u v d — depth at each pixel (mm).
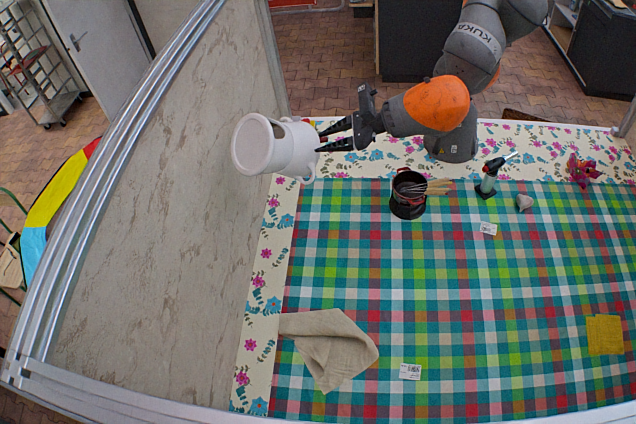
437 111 770
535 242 1191
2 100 3466
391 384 980
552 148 1441
